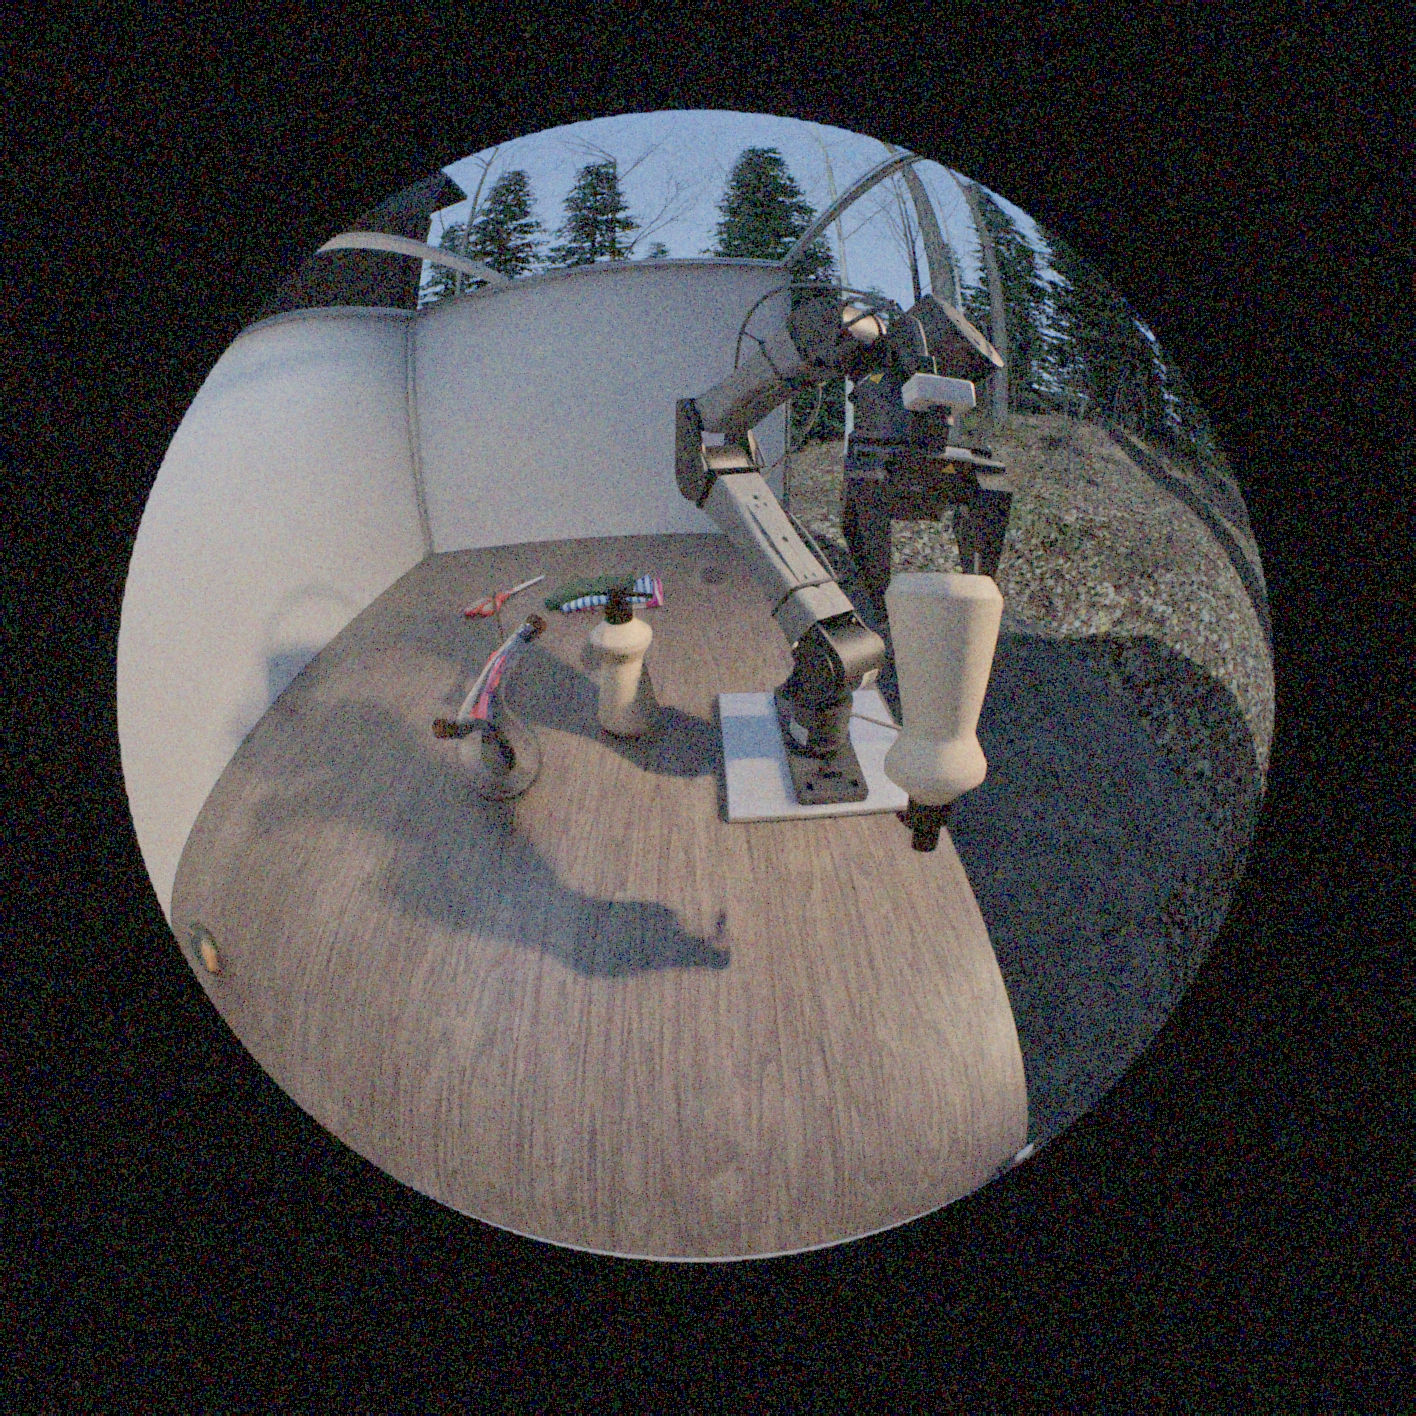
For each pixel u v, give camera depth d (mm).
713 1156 200
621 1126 222
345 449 790
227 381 281
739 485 505
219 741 480
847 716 506
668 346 1006
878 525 273
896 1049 263
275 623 649
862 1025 287
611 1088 250
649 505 1244
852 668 445
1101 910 1090
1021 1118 158
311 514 720
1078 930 1058
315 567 765
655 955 353
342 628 886
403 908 367
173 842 293
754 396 421
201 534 389
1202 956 521
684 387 1070
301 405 577
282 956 275
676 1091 250
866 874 412
